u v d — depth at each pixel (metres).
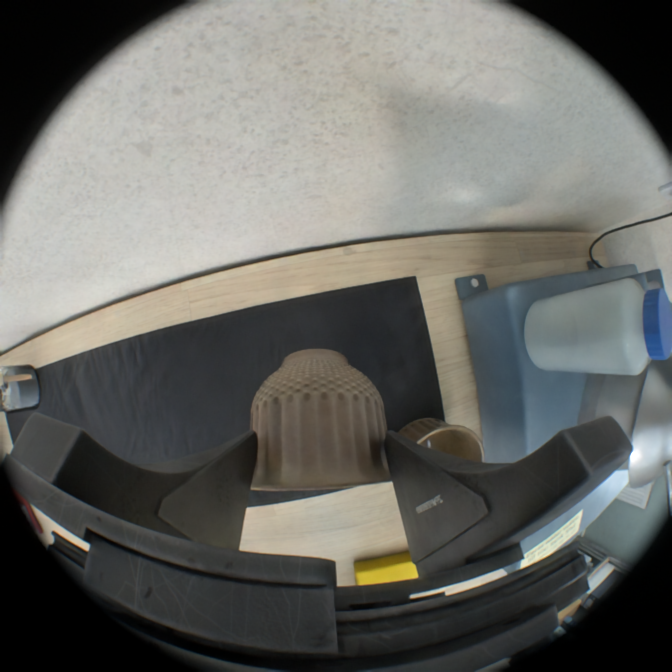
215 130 0.106
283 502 0.288
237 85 0.081
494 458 0.293
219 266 0.307
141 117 0.073
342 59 0.079
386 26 0.060
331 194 0.211
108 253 0.176
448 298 0.332
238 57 0.065
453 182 0.218
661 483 0.672
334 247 0.347
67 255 0.142
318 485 0.110
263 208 0.206
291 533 0.287
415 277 0.327
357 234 0.317
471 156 0.174
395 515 0.307
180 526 0.050
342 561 0.293
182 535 0.051
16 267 0.102
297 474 0.115
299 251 0.332
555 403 0.239
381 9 0.050
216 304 0.292
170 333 0.281
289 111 0.109
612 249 0.405
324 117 0.119
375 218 0.279
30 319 0.197
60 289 0.183
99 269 0.193
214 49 0.056
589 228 0.406
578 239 0.387
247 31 0.052
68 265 0.155
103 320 0.266
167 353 0.279
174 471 0.057
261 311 0.298
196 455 0.080
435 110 0.121
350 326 0.312
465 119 0.129
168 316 0.282
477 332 0.298
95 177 0.092
